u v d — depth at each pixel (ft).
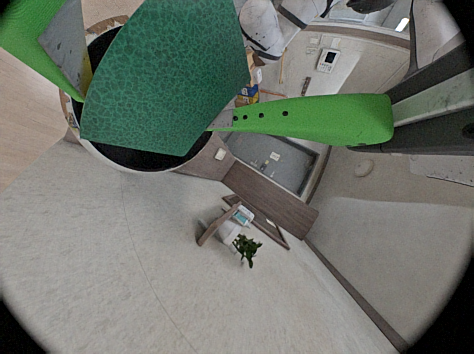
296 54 2.301
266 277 0.571
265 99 5.663
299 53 2.201
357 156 2.050
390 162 0.855
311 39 1.552
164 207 0.812
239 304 0.286
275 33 0.498
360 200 1.357
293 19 0.375
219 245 0.778
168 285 0.257
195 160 2.074
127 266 0.221
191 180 2.033
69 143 0.354
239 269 0.580
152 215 0.625
